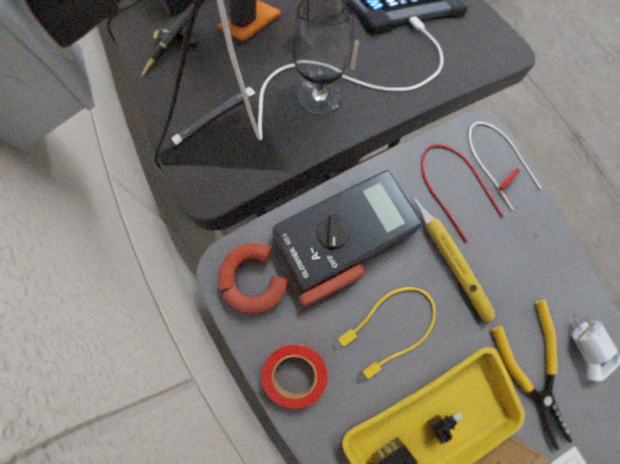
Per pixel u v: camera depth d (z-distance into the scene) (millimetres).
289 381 311
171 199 548
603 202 1149
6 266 103
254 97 385
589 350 288
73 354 120
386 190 324
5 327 90
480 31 423
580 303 325
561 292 329
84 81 144
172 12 420
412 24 421
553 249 341
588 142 1220
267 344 319
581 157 1200
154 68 401
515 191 358
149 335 212
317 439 296
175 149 369
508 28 429
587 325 305
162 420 161
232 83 391
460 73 399
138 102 387
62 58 123
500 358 290
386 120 378
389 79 393
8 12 94
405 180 360
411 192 356
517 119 1235
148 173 464
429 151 369
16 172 134
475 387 304
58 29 114
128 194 323
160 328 237
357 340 320
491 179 359
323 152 367
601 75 1321
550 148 1205
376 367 309
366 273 336
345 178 360
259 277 335
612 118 1257
